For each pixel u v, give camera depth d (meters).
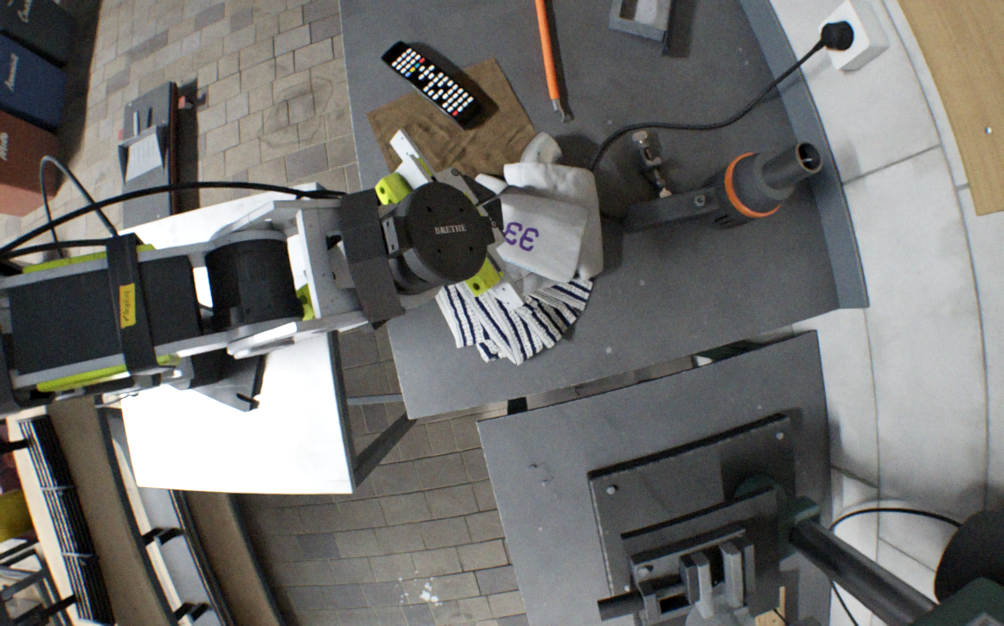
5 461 1.299
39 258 1.468
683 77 0.571
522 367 0.558
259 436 0.535
